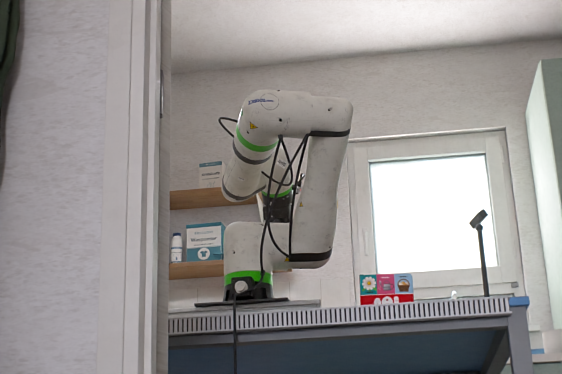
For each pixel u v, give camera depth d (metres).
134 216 1.508
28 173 1.563
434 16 4.441
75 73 1.618
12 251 1.519
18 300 1.488
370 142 4.677
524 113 4.578
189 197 4.456
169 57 1.797
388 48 4.726
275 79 4.815
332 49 4.714
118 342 1.433
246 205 4.598
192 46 4.631
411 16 4.433
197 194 4.420
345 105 2.417
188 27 4.453
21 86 1.622
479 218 3.122
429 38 4.643
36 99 1.610
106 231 1.498
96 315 1.463
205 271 4.377
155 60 1.638
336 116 2.403
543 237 4.283
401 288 2.870
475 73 4.684
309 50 4.715
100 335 1.440
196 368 3.084
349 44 4.671
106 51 1.625
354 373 3.319
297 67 4.822
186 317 2.402
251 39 4.586
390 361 3.095
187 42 4.591
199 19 4.386
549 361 3.558
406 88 4.704
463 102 4.639
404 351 2.919
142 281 1.485
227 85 4.838
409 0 4.295
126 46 1.610
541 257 4.326
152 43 1.650
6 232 1.531
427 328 2.352
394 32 4.573
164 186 1.692
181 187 4.675
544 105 3.983
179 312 2.455
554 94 3.949
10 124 1.600
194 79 4.874
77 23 1.652
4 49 1.573
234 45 4.637
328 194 2.513
